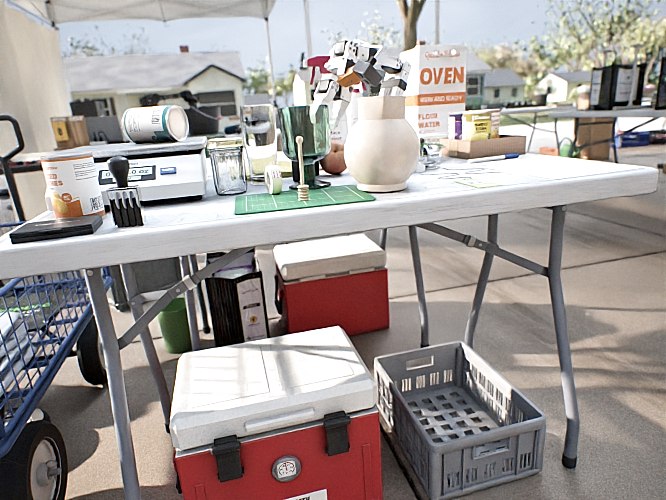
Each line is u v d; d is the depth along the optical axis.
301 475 0.944
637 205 3.574
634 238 2.790
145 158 0.904
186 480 0.878
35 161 2.691
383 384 1.299
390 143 0.772
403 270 2.528
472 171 0.999
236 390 0.927
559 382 1.448
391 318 1.967
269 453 0.909
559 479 1.082
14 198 1.596
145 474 1.189
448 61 1.391
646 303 1.936
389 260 2.708
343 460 0.961
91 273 0.802
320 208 0.732
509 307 1.991
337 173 1.086
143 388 1.577
